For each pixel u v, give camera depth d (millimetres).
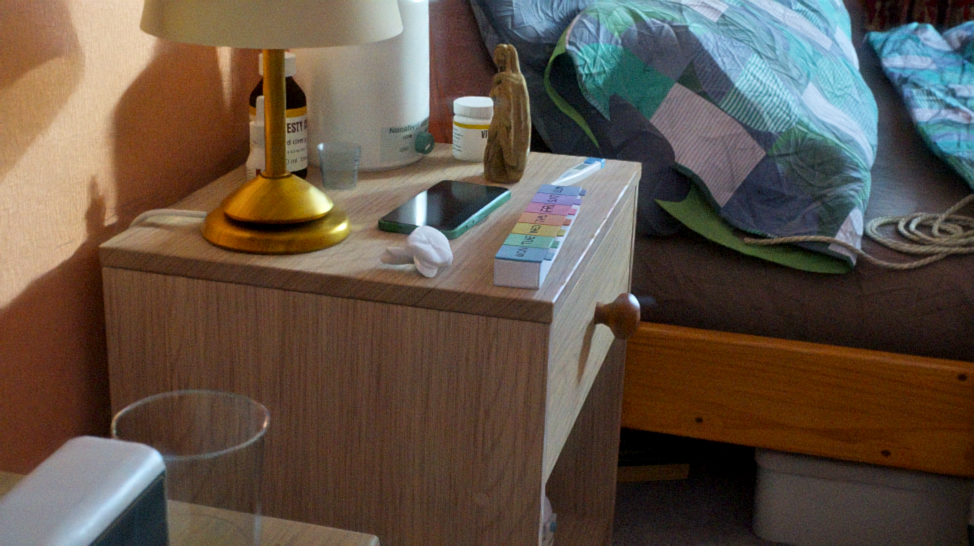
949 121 1933
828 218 1504
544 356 1002
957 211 1654
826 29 2231
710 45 1583
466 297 1003
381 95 1289
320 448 1080
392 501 1078
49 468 543
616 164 1376
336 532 742
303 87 1302
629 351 1523
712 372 1504
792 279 1505
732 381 1501
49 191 1058
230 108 1363
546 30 1542
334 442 1075
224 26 967
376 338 1034
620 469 1736
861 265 1491
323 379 1059
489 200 1201
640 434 1824
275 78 1071
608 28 1543
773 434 1509
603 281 1239
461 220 1141
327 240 1083
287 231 1074
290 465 1093
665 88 1548
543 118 1567
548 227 1083
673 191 1518
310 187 1110
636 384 1533
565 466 1508
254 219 1072
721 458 1818
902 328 1488
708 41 1585
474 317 1007
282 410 1078
